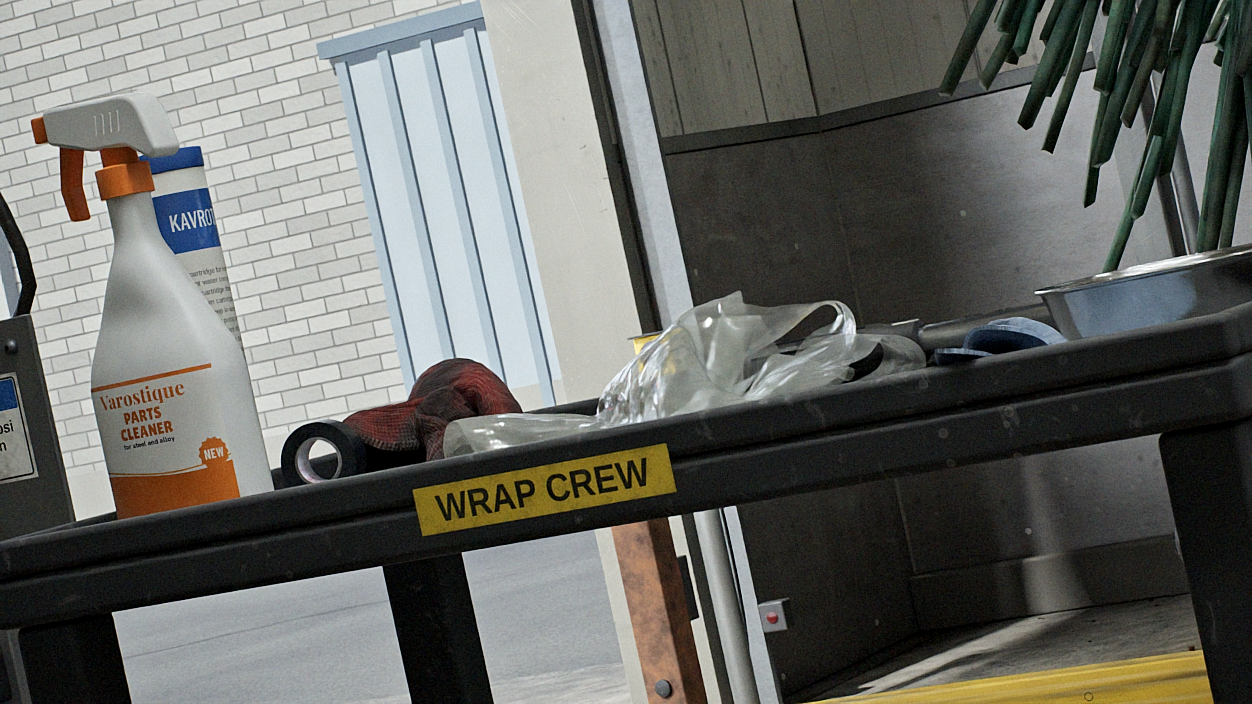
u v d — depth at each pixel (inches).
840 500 288.73
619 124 264.84
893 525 297.11
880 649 290.37
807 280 290.79
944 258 294.24
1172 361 62.29
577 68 262.91
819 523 284.42
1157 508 287.54
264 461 77.02
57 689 76.40
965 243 293.12
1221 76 110.24
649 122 261.92
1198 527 62.75
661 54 274.51
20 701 90.17
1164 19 107.95
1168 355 62.29
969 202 292.47
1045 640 275.03
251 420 76.83
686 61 278.18
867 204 297.18
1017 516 293.86
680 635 234.02
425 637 89.79
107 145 77.28
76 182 78.60
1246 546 62.34
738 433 66.82
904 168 295.05
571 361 266.37
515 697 313.75
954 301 294.28
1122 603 288.21
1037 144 288.80
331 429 80.93
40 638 76.46
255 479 76.60
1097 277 75.27
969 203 292.49
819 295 292.34
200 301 77.06
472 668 90.21
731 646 250.64
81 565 75.46
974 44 112.77
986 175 291.41
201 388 76.19
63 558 75.46
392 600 90.17
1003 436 64.08
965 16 290.58
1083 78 286.09
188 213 80.89
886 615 292.59
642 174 262.78
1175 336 62.18
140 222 77.28
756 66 289.52
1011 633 283.94
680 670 233.17
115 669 77.10
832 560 285.32
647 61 272.16
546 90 264.49
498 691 321.57
